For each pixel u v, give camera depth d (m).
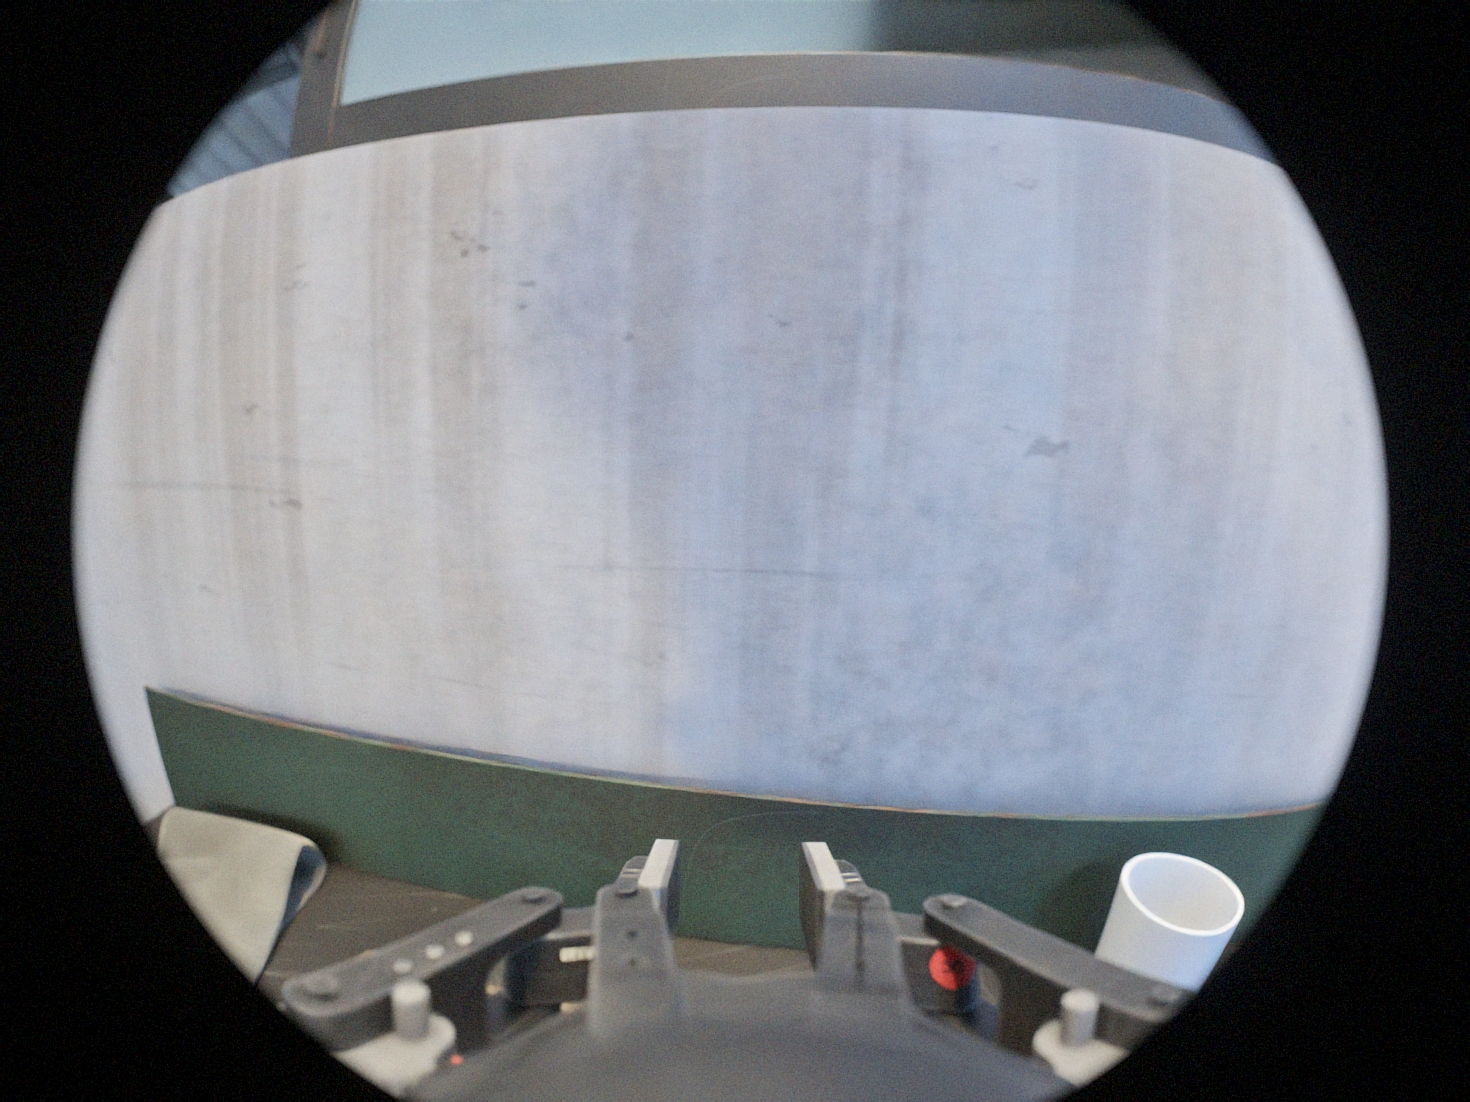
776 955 0.362
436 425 0.363
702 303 0.330
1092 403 0.311
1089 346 0.307
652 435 0.346
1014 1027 0.082
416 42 0.455
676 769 0.381
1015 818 0.332
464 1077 0.056
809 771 0.369
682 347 0.335
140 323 0.384
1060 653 0.336
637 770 0.385
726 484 0.345
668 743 0.378
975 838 0.337
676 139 0.316
